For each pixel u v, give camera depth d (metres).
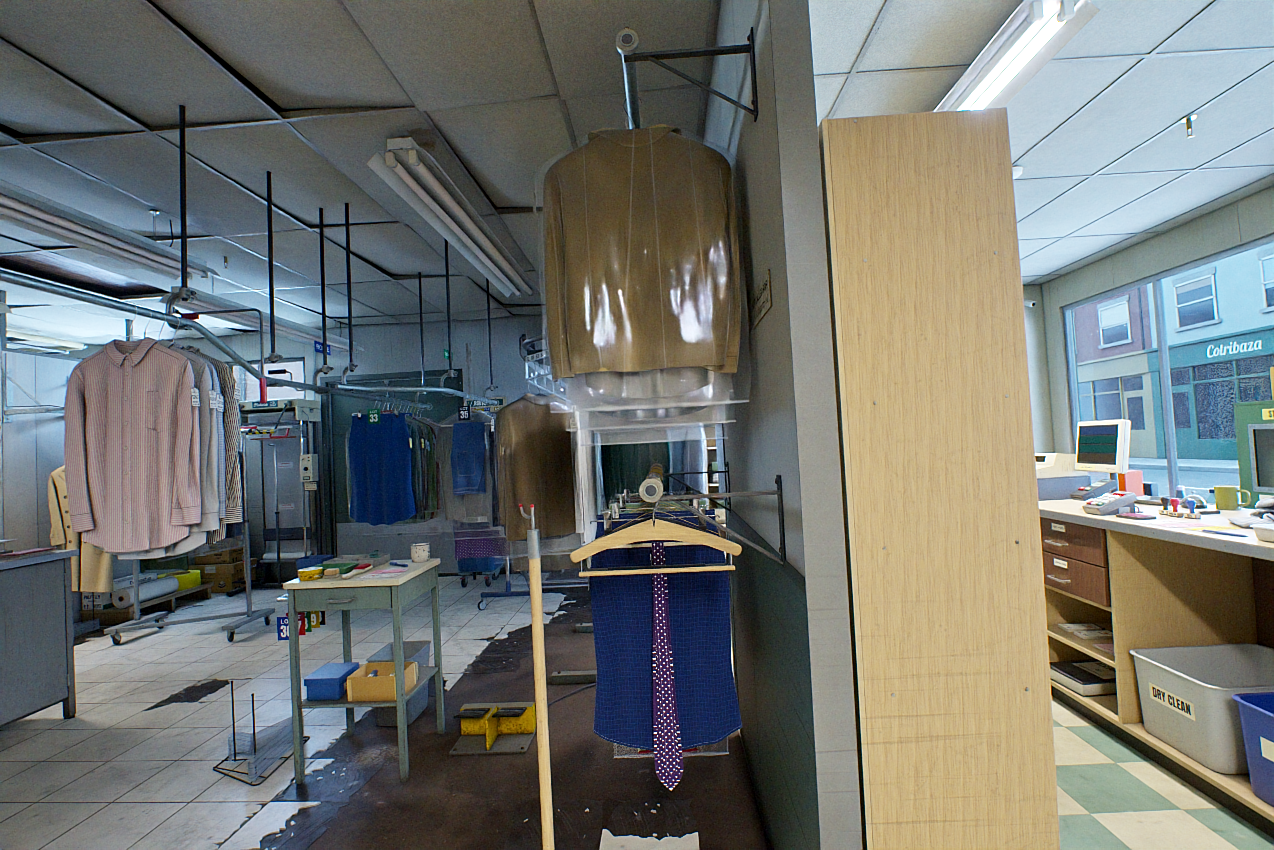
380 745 2.754
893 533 1.246
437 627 2.856
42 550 3.093
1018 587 1.230
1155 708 2.242
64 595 3.202
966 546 1.238
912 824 1.224
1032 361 6.369
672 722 1.861
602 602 1.951
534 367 3.666
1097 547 2.447
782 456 1.411
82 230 2.915
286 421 6.324
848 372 1.261
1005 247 1.254
